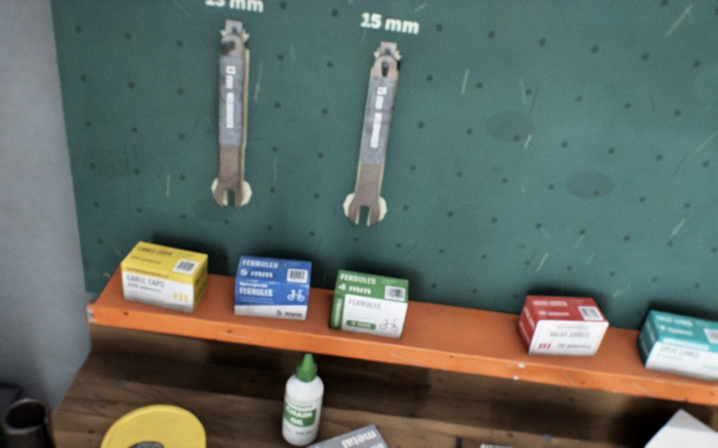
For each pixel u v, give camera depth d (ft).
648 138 2.173
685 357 2.351
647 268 2.441
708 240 2.364
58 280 2.729
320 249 2.478
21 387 3.078
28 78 2.269
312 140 2.244
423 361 2.312
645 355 2.413
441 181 2.299
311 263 2.514
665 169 2.228
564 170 2.251
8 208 2.555
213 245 2.496
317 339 2.286
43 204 2.537
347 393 2.757
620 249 2.404
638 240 2.380
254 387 2.722
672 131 2.156
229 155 2.255
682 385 2.304
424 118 2.180
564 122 2.160
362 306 2.310
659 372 2.397
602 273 2.464
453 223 2.386
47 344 2.924
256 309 2.364
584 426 2.765
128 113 2.230
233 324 2.275
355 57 2.085
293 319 2.392
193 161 2.312
